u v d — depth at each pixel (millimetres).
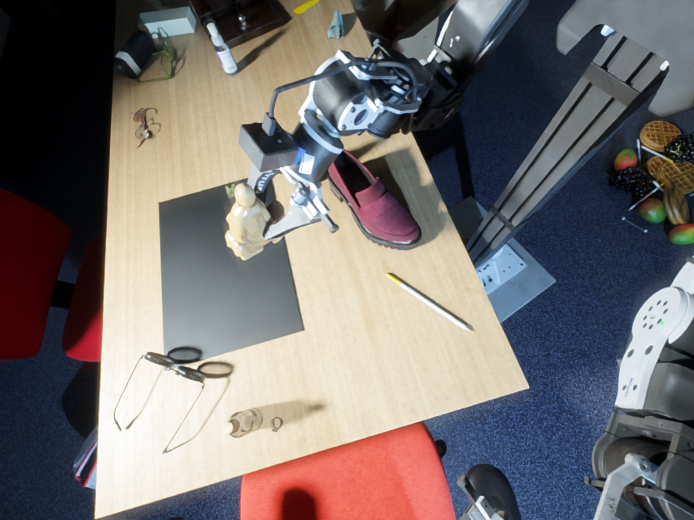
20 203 841
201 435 535
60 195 1708
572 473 1062
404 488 642
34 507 1157
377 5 1625
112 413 560
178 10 937
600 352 1195
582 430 1106
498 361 540
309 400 542
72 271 1521
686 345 250
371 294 603
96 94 1996
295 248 654
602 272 1308
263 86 845
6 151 1870
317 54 875
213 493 1127
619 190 1414
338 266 631
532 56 1805
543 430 1115
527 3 339
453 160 1580
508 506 461
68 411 1276
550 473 1067
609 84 311
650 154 1499
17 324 800
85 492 1161
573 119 363
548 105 1662
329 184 683
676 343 253
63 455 1215
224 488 1129
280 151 277
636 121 1577
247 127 274
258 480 673
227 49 809
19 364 1368
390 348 563
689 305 248
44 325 885
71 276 1511
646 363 254
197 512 1109
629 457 221
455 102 426
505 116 1658
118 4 1052
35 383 1330
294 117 793
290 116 795
